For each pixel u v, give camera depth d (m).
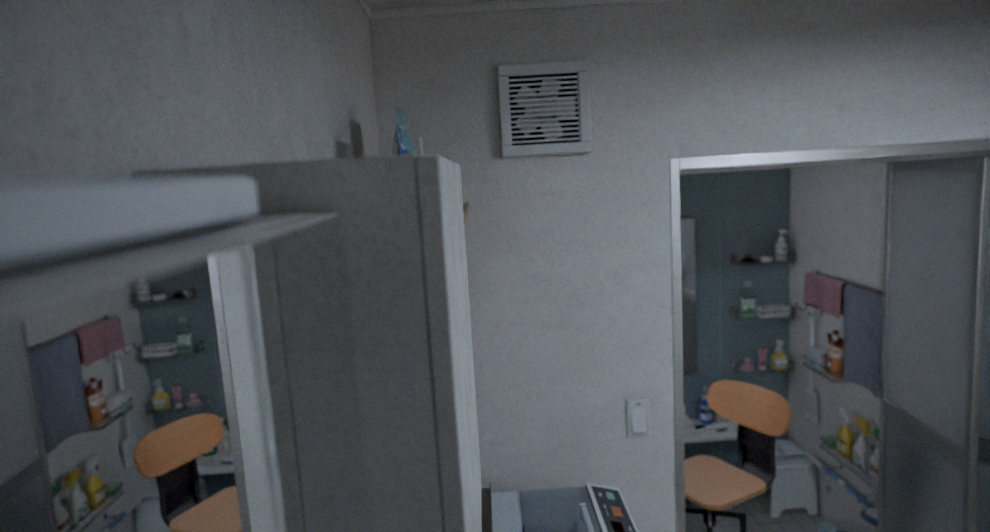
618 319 1.884
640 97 1.793
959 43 1.790
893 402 2.500
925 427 2.279
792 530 3.326
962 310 2.060
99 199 0.225
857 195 2.917
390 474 0.538
